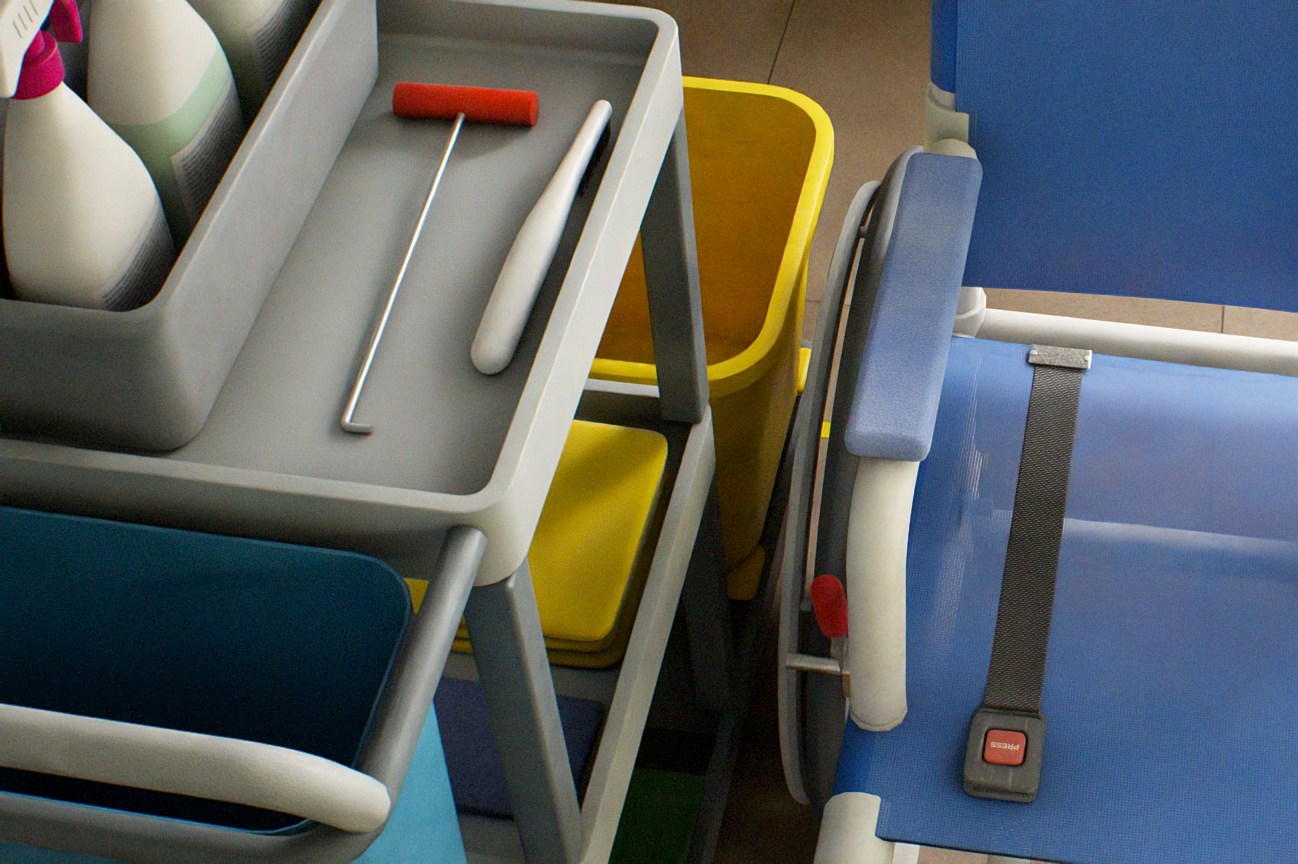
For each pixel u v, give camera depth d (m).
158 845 0.956
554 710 1.258
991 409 1.671
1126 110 1.567
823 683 1.607
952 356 1.707
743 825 1.994
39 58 1.011
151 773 0.900
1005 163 1.601
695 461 1.598
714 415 1.733
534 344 1.223
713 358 2.097
